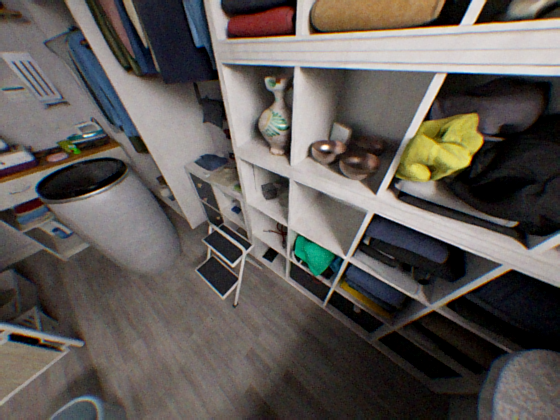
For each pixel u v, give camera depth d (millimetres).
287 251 1208
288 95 959
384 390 1033
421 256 646
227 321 1309
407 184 520
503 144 427
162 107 1278
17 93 1376
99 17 818
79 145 1622
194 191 1713
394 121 735
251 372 1104
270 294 1440
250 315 1333
